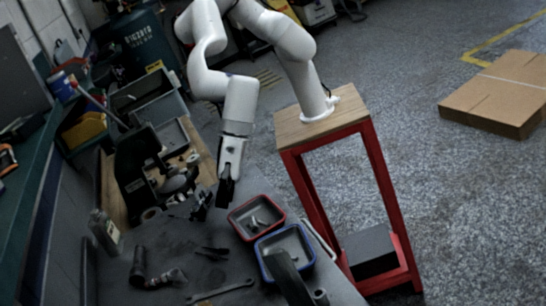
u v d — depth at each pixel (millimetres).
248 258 1123
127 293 1178
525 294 1686
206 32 1203
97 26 5255
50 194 1337
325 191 2855
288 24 1396
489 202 2213
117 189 2014
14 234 533
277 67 5132
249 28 1468
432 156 2724
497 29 3864
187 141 2133
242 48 5910
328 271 985
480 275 1873
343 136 1558
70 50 2758
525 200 2112
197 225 1332
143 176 1654
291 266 790
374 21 5258
